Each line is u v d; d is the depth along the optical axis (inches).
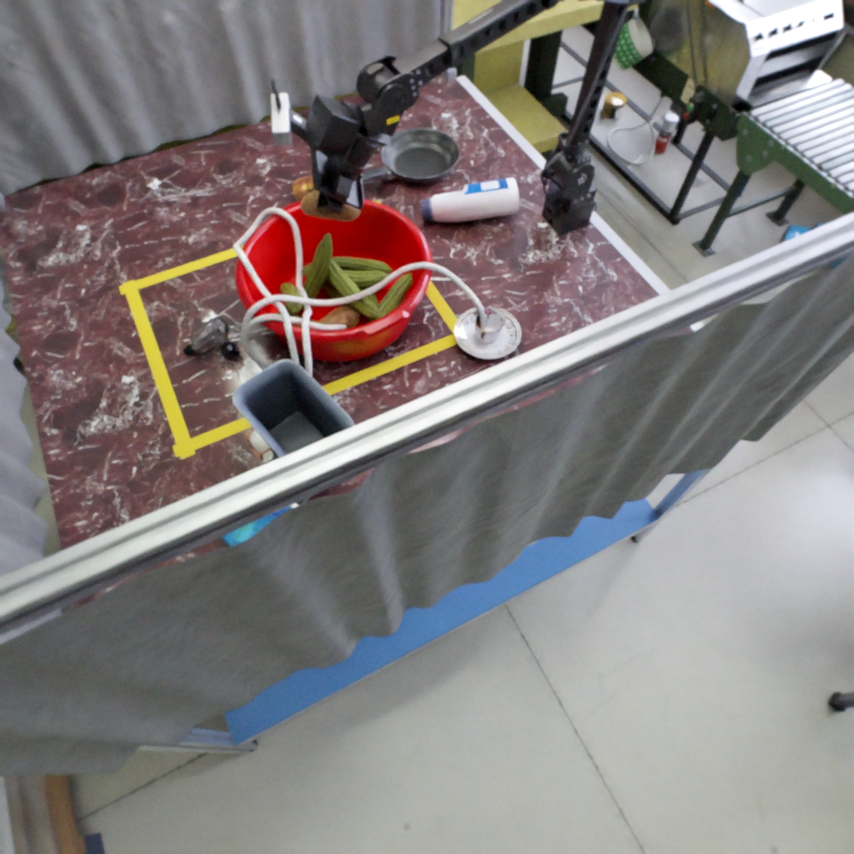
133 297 50.84
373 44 62.78
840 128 77.14
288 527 18.36
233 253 53.50
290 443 43.43
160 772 58.61
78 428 44.27
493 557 33.99
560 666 63.55
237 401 39.10
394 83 34.28
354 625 33.14
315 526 19.30
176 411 45.01
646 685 62.60
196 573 17.70
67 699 21.42
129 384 46.28
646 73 90.23
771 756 59.27
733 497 73.47
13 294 51.03
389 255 51.45
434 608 57.88
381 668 55.78
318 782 58.17
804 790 57.81
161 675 23.60
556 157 48.30
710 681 62.79
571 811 56.95
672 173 104.90
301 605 23.86
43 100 53.23
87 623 17.05
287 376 41.31
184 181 58.56
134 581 16.63
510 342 47.59
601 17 40.34
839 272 23.93
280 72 61.13
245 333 43.26
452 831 56.15
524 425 20.50
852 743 59.85
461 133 62.45
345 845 55.61
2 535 35.22
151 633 19.89
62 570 16.87
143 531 17.31
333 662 35.17
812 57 79.65
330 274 47.14
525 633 65.28
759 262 22.66
